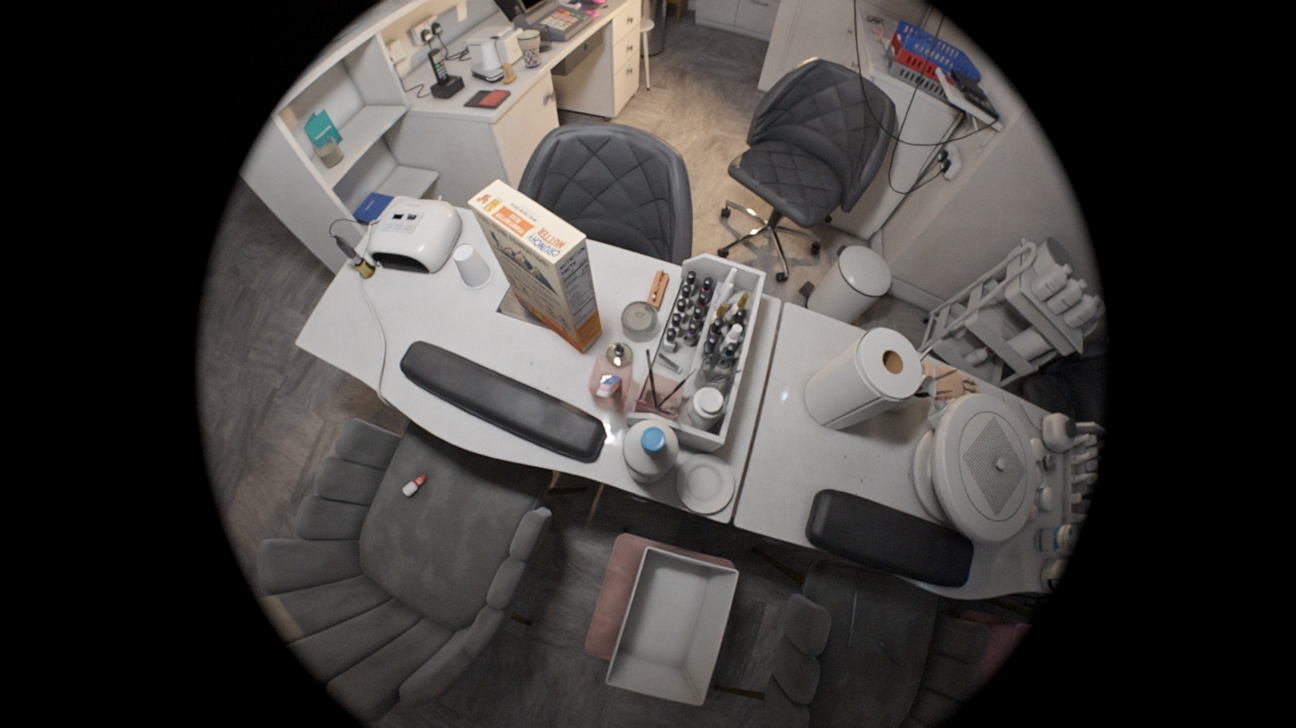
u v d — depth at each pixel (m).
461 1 1.216
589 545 1.305
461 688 1.063
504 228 0.498
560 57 1.255
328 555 0.722
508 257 0.591
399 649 0.630
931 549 0.592
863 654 0.789
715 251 1.823
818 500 0.640
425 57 1.232
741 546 1.330
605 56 1.716
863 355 0.549
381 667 0.543
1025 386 1.201
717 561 0.922
